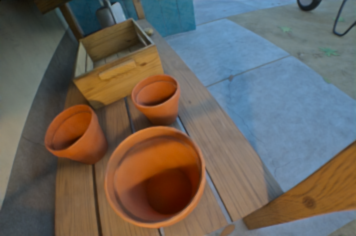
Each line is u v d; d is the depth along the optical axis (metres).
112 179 0.284
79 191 0.406
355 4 1.434
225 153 0.394
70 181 0.430
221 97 0.936
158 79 0.475
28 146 0.427
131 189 0.318
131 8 1.280
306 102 0.787
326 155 0.596
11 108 0.404
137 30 0.733
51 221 0.390
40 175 0.431
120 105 0.584
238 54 1.168
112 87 0.560
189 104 0.519
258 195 0.317
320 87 0.825
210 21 1.648
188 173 0.354
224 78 1.031
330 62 0.936
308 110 0.754
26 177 0.375
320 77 0.872
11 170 0.336
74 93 0.708
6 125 0.368
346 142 0.601
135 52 0.503
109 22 0.905
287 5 1.697
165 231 0.313
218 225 0.300
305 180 0.177
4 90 0.393
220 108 0.483
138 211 0.273
